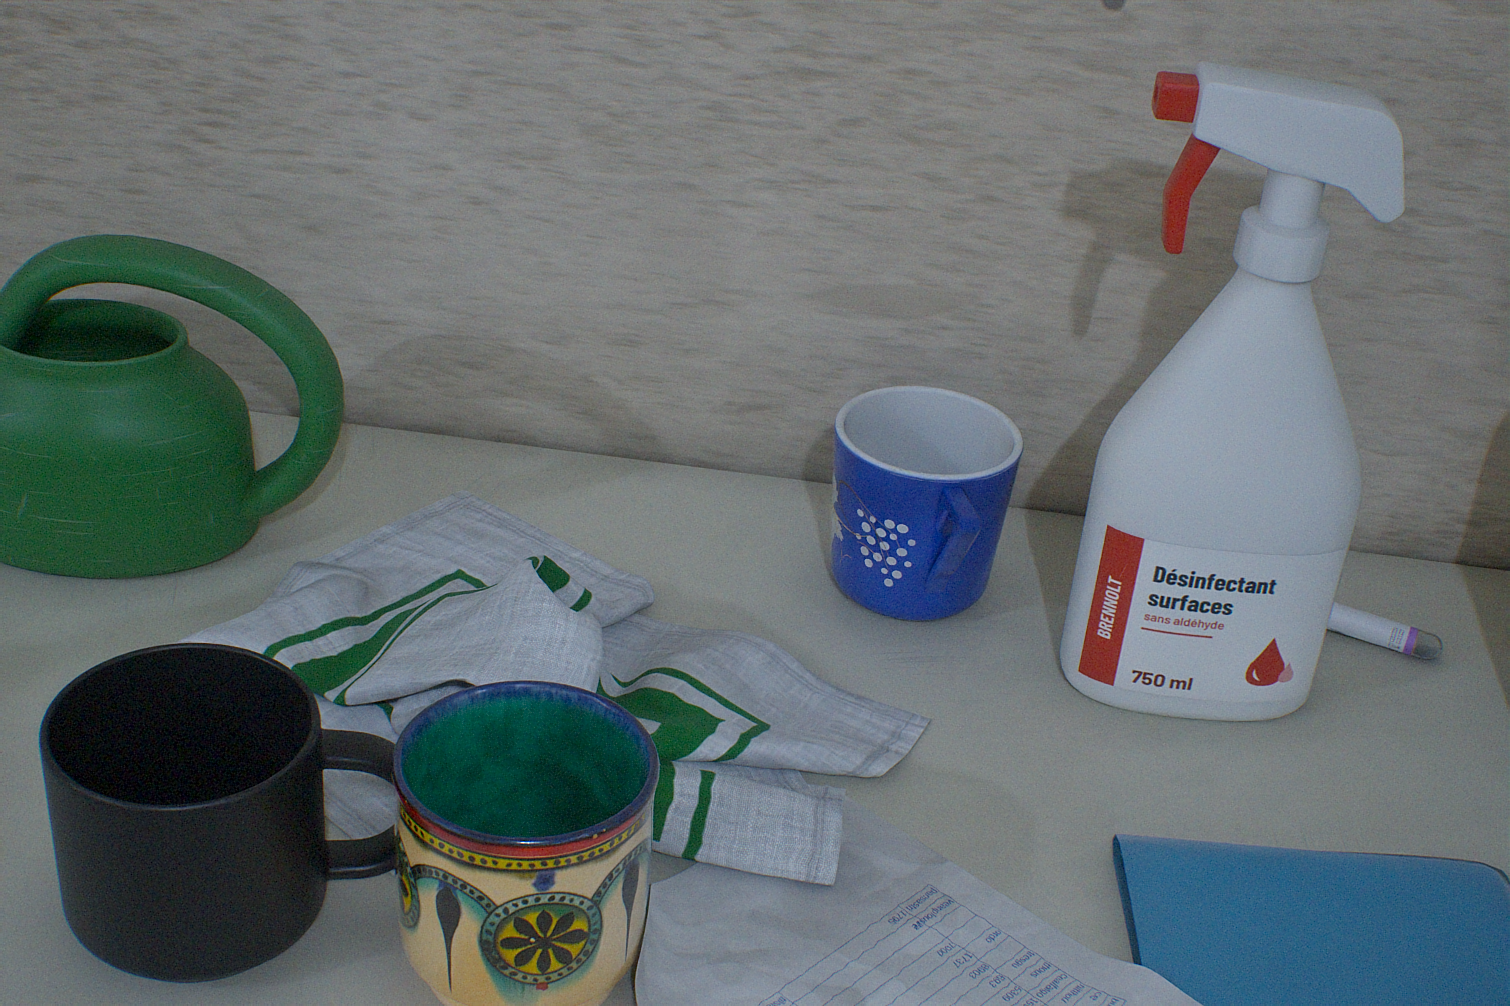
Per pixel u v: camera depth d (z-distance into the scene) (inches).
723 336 38.90
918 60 35.71
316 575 35.17
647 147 37.11
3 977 27.15
